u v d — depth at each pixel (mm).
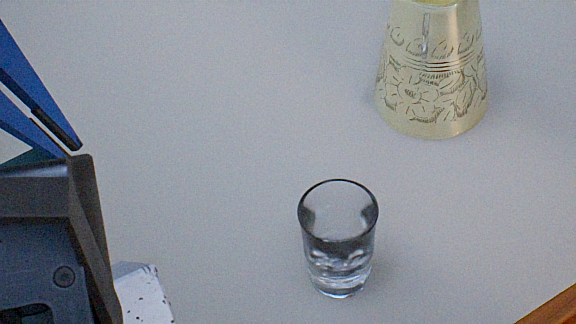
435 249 1031
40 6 1215
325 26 1197
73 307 431
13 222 417
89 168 471
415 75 1071
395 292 1004
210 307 995
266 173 1082
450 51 1056
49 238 432
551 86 1147
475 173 1082
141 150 1099
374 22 1200
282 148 1100
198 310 993
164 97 1139
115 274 556
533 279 1012
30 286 430
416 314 991
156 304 546
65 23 1200
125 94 1141
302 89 1145
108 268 471
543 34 1189
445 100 1083
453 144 1103
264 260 1024
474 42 1068
